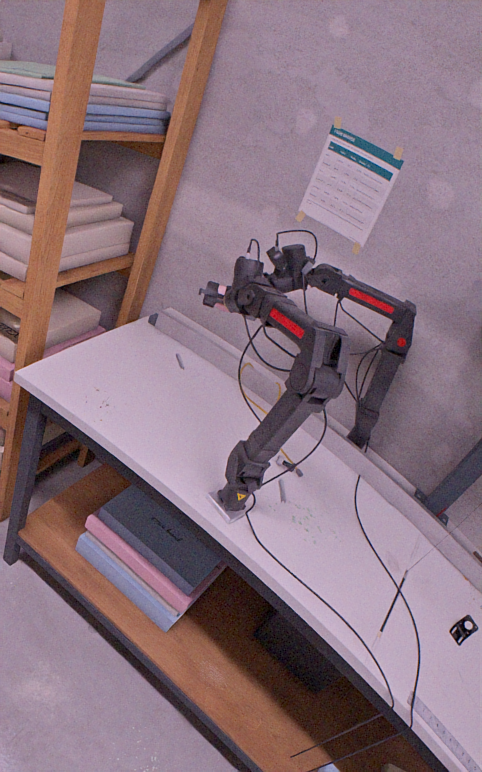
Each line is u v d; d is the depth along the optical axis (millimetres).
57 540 1813
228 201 1188
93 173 1441
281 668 1627
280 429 840
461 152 617
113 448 1151
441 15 405
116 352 1357
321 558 1033
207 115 1038
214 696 1553
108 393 1245
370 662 903
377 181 835
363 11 528
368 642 929
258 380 1303
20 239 1221
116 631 1676
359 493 1174
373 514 1139
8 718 1686
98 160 1392
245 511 1056
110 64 1100
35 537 1811
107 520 1633
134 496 1658
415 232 846
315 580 998
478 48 402
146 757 1652
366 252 985
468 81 479
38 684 1758
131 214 1455
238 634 1682
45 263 1173
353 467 1212
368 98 697
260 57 806
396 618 970
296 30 682
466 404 992
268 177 1051
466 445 1049
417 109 626
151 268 1507
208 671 1598
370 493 1182
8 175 1359
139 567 1593
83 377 1271
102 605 1691
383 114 699
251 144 1016
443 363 989
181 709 1752
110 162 1368
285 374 1411
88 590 1717
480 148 572
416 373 1070
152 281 1573
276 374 1436
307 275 982
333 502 1138
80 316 1672
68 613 1915
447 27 418
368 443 1310
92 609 1717
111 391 1251
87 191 1330
